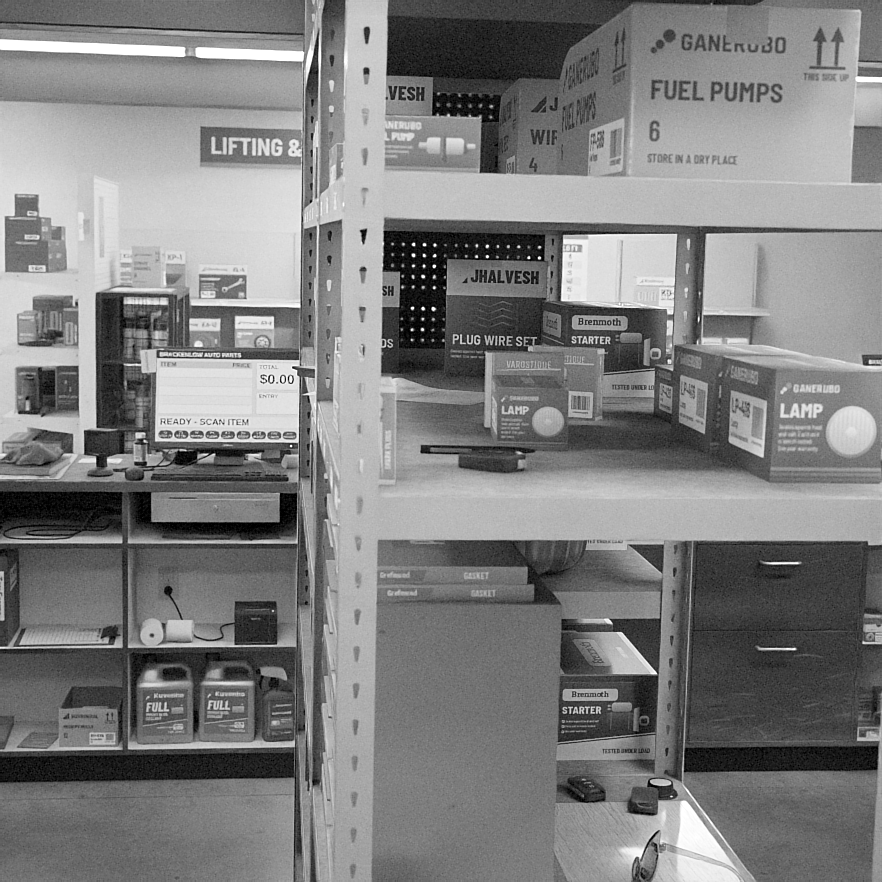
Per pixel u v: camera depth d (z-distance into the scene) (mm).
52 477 4993
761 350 1981
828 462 1697
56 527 5237
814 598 5270
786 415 1686
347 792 1589
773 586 5249
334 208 1798
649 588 2581
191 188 10100
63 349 7409
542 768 1917
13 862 4471
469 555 1957
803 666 5297
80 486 4957
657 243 10400
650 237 10463
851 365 1755
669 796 2482
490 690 1897
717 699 5279
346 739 1582
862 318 10693
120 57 7995
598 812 2414
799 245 10579
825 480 1700
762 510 1601
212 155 10081
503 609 1886
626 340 2605
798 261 10593
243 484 5011
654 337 2608
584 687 2643
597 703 2649
